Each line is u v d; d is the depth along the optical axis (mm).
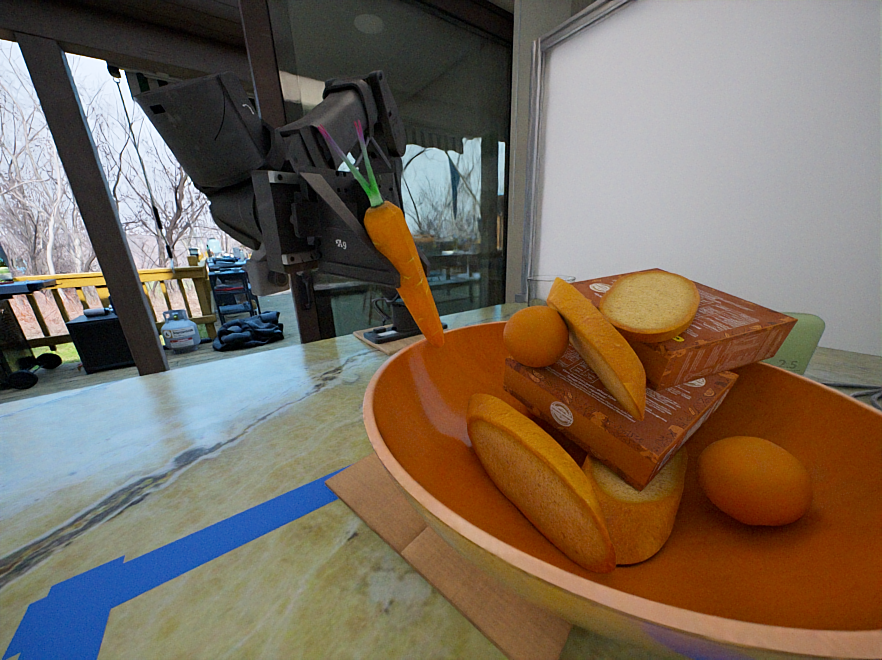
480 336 364
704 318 252
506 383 290
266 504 266
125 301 1945
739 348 240
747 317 251
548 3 1303
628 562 181
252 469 308
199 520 253
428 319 274
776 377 248
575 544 177
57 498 280
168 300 3583
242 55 1994
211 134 235
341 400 438
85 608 193
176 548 229
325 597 194
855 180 507
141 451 342
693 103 644
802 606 133
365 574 207
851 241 522
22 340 2913
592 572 174
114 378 2841
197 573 211
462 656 165
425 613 184
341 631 177
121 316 1950
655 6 661
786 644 81
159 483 294
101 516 260
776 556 169
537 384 256
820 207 541
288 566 214
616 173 787
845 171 513
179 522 251
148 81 2002
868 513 162
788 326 246
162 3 1608
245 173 262
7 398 2517
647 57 689
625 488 211
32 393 2596
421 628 177
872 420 188
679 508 225
